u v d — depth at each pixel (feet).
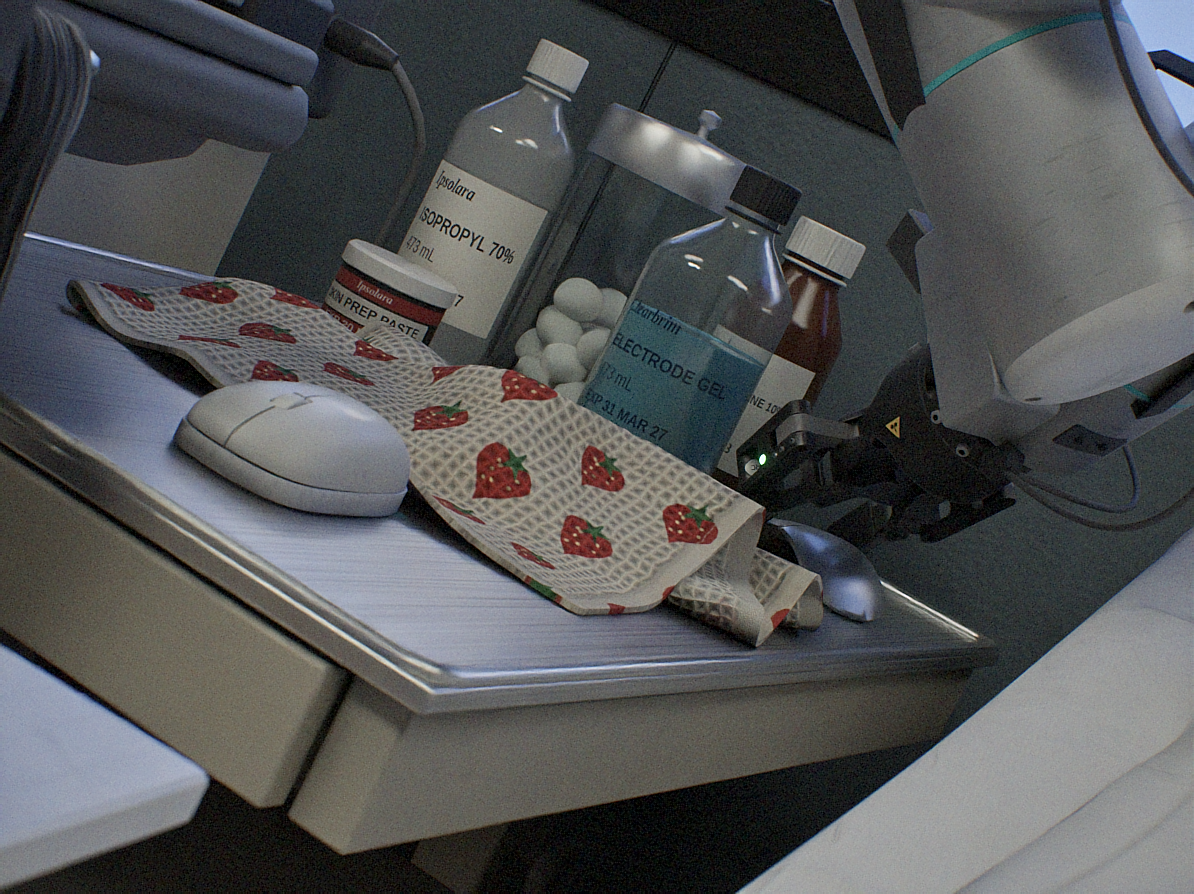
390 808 1.999
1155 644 2.600
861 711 3.280
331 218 4.767
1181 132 2.573
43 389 2.294
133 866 2.458
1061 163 2.500
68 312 2.770
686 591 2.733
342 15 3.840
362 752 1.959
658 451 2.918
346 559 2.203
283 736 1.949
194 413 2.327
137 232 3.686
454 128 4.655
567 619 2.419
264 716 1.960
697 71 4.427
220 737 1.977
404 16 4.731
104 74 2.331
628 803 4.360
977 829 2.012
